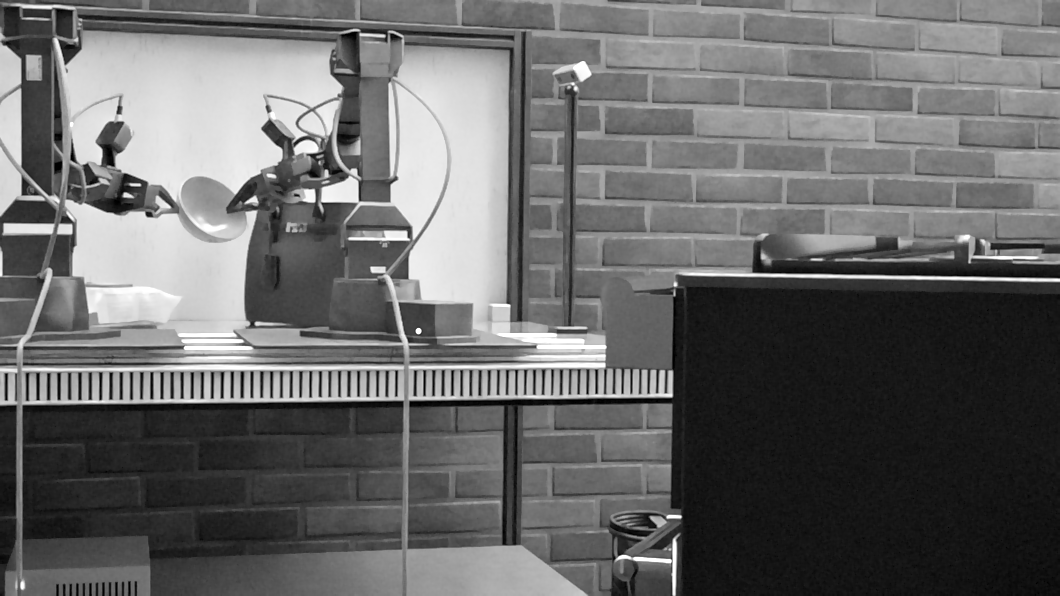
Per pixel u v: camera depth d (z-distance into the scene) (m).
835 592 0.856
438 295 3.300
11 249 2.074
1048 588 0.821
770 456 0.866
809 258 1.009
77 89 3.091
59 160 2.300
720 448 0.874
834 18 3.640
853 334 0.850
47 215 2.080
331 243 2.892
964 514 0.833
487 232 3.310
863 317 0.848
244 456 3.314
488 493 3.459
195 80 3.152
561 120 3.475
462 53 3.292
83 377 1.922
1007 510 0.826
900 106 3.694
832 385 0.854
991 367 0.827
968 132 3.742
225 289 3.175
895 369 0.843
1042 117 3.797
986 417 0.829
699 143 3.563
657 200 3.542
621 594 3.059
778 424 0.864
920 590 0.842
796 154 3.628
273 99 3.187
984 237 3.763
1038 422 0.820
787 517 0.863
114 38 3.108
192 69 3.150
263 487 3.327
